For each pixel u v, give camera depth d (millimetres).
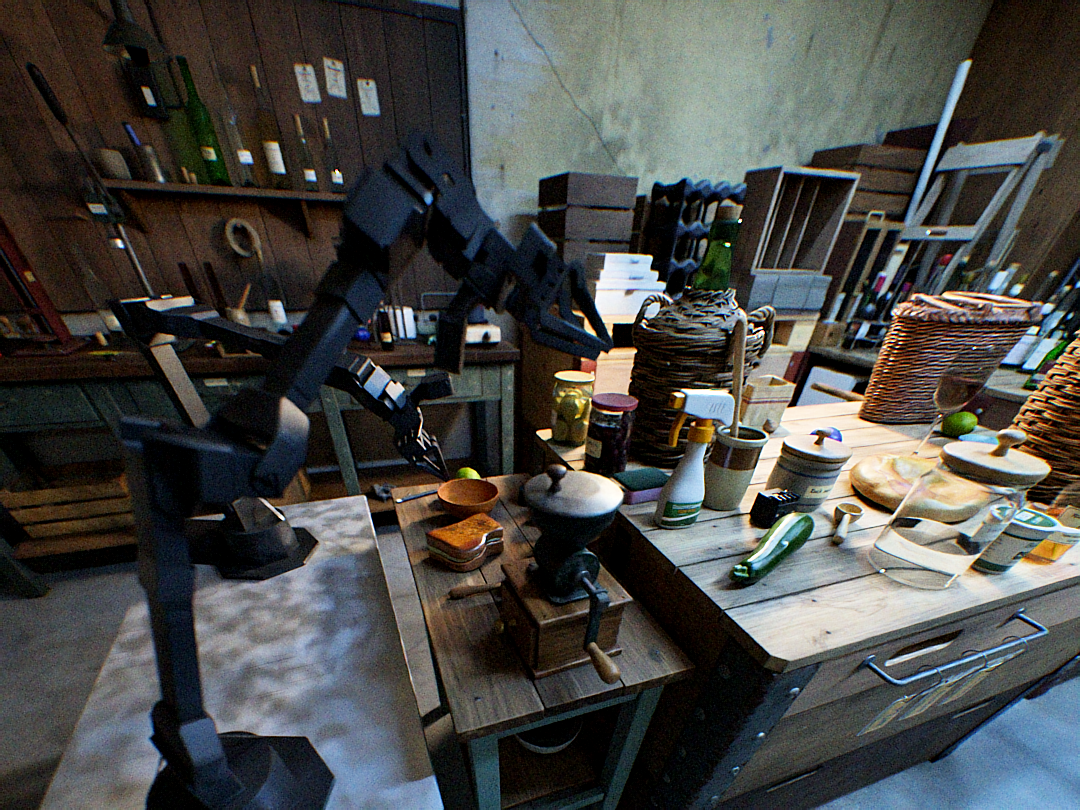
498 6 1570
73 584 1894
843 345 1909
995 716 1208
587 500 431
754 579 552
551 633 508
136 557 2061
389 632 765
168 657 365
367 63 1532
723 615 533
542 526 447
